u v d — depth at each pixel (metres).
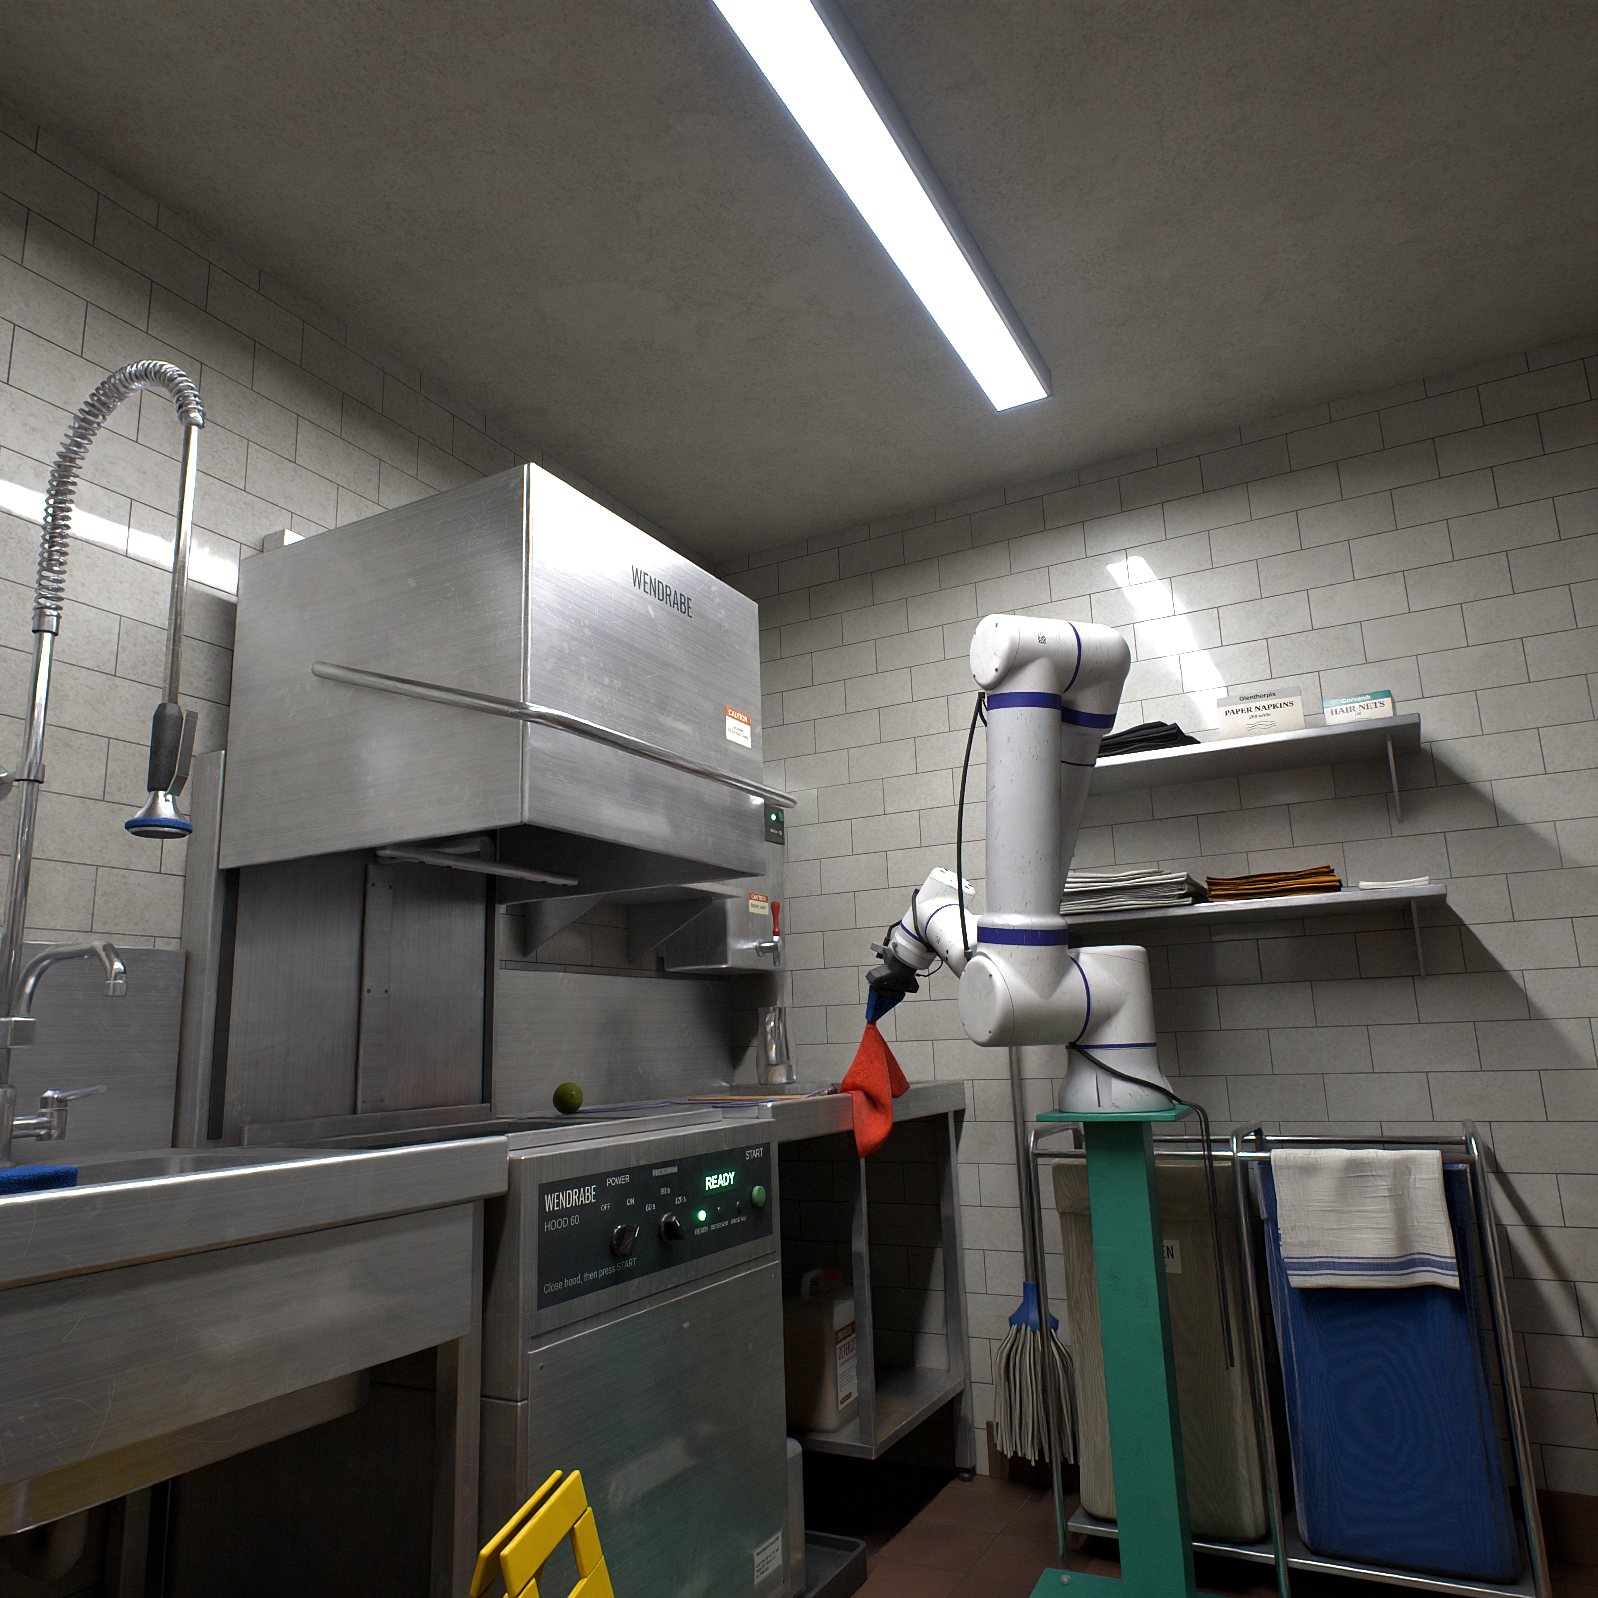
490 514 1.673
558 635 1.653
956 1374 2.718
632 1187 1.630
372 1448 1.479
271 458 2.123
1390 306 2.387
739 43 1.631
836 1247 2.975
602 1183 1.573
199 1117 1.753
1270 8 1.680
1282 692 2.467
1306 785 2.629
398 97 1.782
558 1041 2.569
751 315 2.344
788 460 2.931
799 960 3.167
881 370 2.552
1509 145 1.959
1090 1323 2.303
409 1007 2.145
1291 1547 2.105
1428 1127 2.404
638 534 1.873
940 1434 2.770
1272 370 2.605
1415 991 2.457
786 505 3.175
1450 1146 2.380
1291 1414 2.126
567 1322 1.477
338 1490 1.494
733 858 2.005
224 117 1.809
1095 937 2.796
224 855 1.828
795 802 2.091
